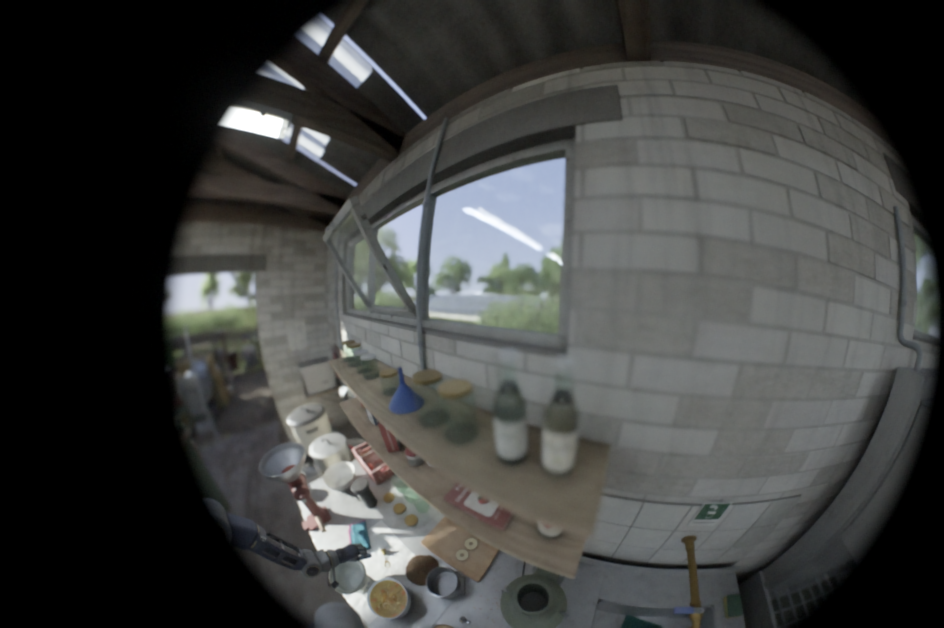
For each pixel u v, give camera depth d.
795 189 0.186
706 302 0.315
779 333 0.256
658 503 0.381
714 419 0.327
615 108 0.300
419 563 0.343
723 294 0.300
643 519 0.398
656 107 0.270
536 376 0.465
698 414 0.341
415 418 0.429
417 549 0.411
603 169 0.347
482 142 0.436
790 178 0.184
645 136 0.299
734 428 0.310
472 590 0.311
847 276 0.150
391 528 0.456
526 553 0.287
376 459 0.819
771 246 0.243
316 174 0.696
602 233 0.373
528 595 0.265
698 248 0.309
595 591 0.339
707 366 0.326
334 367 0.597
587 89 0.308
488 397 0.533
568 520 0.219
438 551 0.428
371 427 0.611
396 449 0.533
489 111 0.420
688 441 0.350
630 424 0.396
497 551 0.493
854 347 0.151
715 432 0.325
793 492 0.217
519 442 0.328
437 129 0.508
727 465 0.314
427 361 0.621
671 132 0.275
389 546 0.369
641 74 0.252
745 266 0.274
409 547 0.406
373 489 0.613
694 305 0.325
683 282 0.327
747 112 0.180
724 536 0.299
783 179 0.194
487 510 0.392
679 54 0.186
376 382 0.569
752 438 0.288
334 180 0.821
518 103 0.385
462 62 0.338
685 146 0.273
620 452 0.414
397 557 0.339
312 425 0.792
